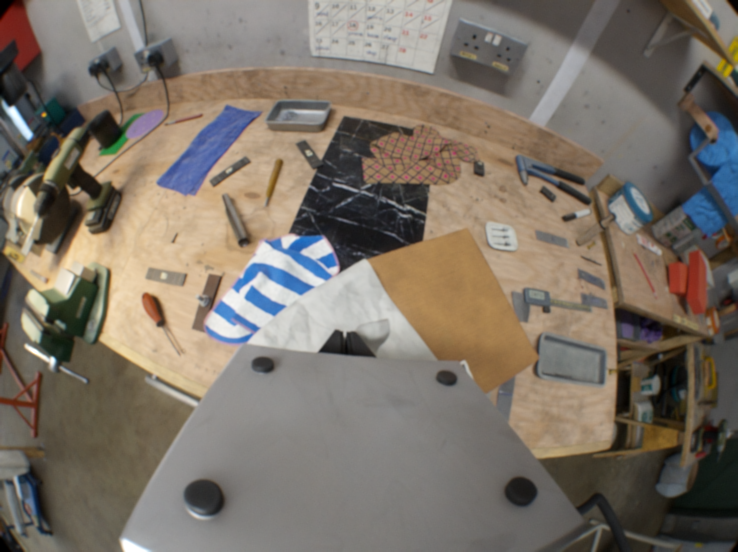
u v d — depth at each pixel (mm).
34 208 196
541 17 274
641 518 754
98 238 401
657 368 1273
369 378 66
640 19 142
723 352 843
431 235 463
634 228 510
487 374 372
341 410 52
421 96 533
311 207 463
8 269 1035
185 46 426
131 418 949
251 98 598
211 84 546
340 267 423
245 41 440
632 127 383
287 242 430
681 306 481
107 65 365
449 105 537
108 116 442
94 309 330
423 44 417
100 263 381
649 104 300
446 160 542
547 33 300
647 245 536
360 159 519
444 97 520
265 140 529
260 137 533
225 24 385
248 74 521
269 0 339
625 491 910
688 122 251
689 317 470
